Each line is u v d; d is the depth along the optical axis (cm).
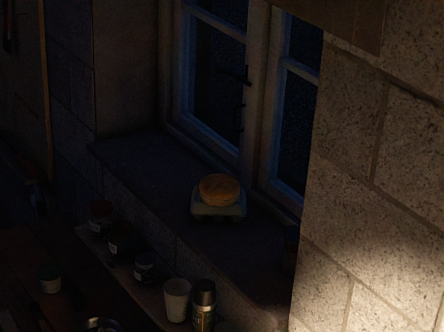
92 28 232.9
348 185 152.6
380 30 133.1
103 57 239.5
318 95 152.6
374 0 132.2
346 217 155.8
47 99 275.6
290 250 194.7
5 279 259.0
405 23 128.3
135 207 239.3
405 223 141.9
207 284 200.1
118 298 254.2
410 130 134.3
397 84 134.1
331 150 153.9
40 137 289.2
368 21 134.9
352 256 157.5
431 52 125.3
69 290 256.2
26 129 300.5
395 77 134.1
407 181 138.4
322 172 158.3
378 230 148.7
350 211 154.2
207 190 210.3
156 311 221.2
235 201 213.0
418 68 128.7
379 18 132.5
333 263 163.8
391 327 153.1
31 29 267.2
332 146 153.3
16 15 276.2
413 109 132.3
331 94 149.3
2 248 273.2
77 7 235.4
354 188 151.4
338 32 142.1
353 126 146.5
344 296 163.5
